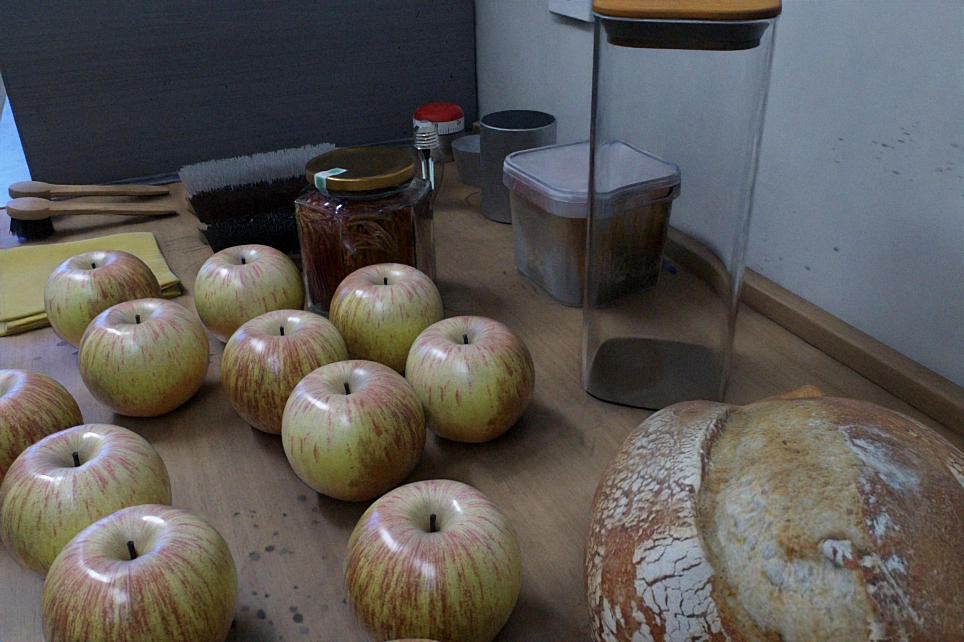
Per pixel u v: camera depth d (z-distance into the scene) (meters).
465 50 1.075
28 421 0.444
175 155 0.980
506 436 0.523
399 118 1.077
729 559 0.329
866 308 0.586
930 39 0.496
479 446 0.514
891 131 0.535
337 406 0.436
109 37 0.899
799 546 0.315
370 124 1.064
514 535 0.368
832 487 0.327
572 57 0.873
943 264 0.522
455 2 1.043
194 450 0.517
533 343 0.624
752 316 0.654
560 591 0.410
